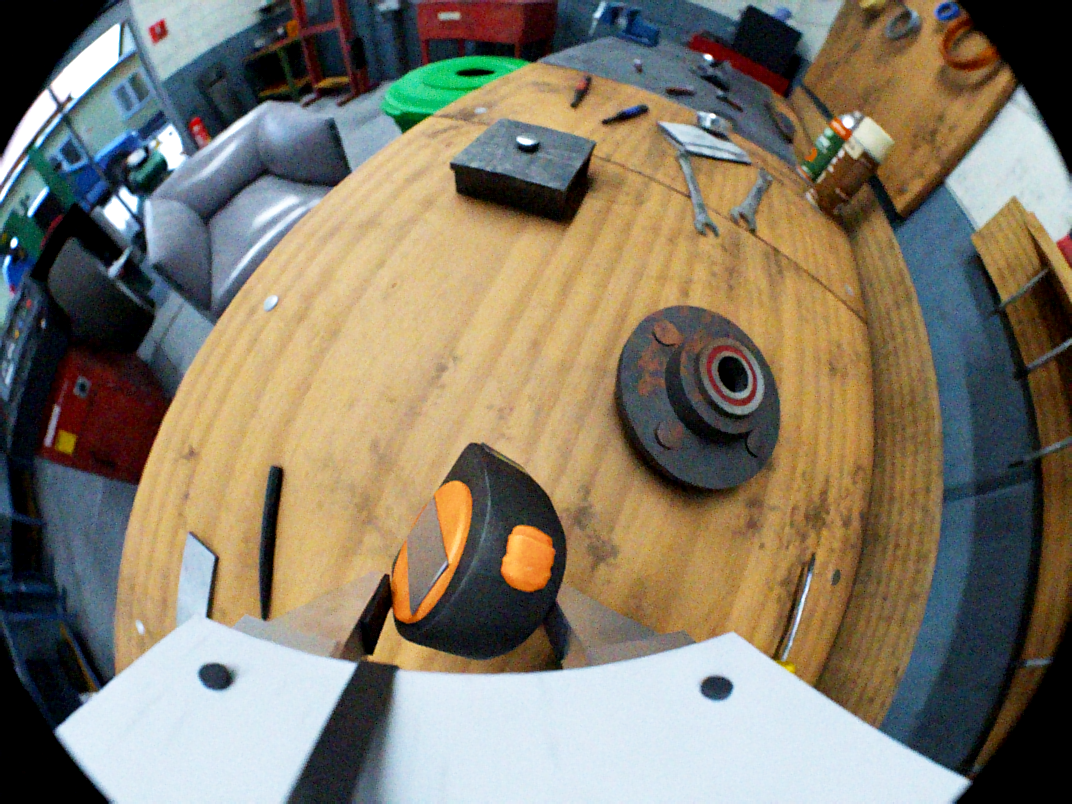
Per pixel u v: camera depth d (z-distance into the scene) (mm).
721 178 356
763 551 208
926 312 210
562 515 209
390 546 193
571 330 251
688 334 223
